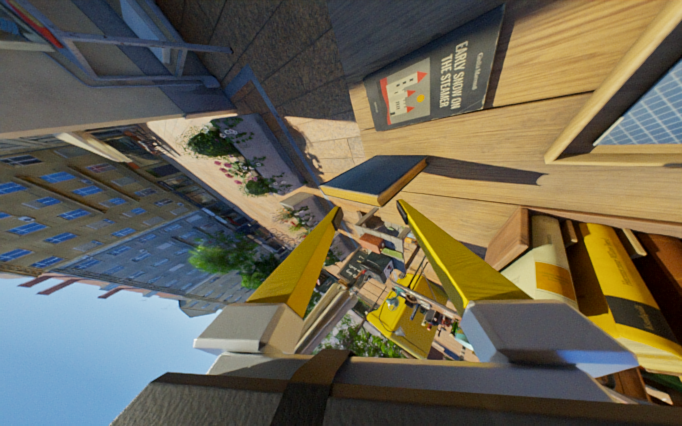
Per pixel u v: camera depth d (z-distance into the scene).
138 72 1.264
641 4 0.122
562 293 0.173
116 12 1.102
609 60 0.145
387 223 1.672
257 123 1.625
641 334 0.137
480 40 0.168
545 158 0.203
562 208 0.258
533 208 0.273
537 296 0.177
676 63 0.127
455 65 0.192
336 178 0.286
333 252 3.495
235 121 1.467
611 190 0.211
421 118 0.257
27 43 0.894
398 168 0.273
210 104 1.609
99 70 1.146
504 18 0.157
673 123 0.144
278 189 2.018
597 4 0.130
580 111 0.170
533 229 0.255
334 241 3.319
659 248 0.197
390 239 1.054
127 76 1.205
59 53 1.032
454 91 0.211
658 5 0.120
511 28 0.159
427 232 0.068
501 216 0.328
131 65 1.232
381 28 0.209
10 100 0.973
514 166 0.248
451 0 0.165
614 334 0.147
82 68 1.033
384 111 0.280
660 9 0.120
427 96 0.231
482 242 0.417
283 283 0.052
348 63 0.261
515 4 0.149
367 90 0.268
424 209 0.439
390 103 0.265
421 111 0.249
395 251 1.138
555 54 0.157
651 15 0.123
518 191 0.273
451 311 1.219
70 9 1.015
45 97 1.042
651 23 0.123
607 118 0.167
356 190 0.227
